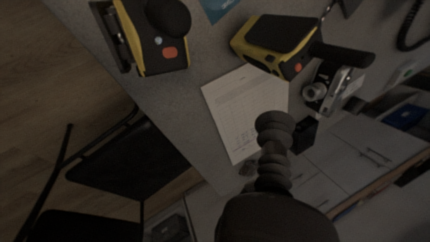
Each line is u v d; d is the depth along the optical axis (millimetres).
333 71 373
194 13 231
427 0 440
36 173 1007
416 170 1308
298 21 167
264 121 96
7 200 1034
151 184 824
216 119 359
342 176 1368
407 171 1371
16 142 873
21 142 882
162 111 300
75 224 575
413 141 1382
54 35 703
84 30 196
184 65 133
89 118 945
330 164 1460
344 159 1450
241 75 319
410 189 1543
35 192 1076
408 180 1406
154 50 117
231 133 408
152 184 828
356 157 1430
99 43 207
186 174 1633
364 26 397
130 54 117
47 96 810
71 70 789
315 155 1557
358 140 1520
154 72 126
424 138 1755
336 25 357
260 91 366
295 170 1526
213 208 1546
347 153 1475
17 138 864
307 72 407
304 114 517
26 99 787
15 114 804
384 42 470
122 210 1539
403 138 1418
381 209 1511
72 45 741
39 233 498
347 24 370
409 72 593
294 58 179
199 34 250
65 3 179
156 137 674
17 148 891
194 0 223
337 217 1299
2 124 808
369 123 1594
